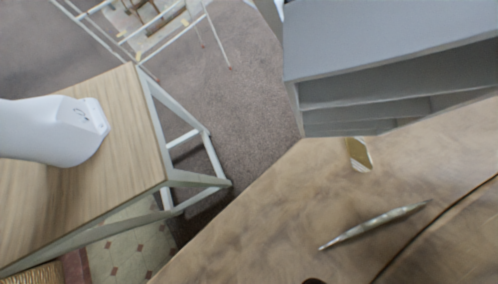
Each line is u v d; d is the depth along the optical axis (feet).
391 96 0.170
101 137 1.463
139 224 2.271
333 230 0.583
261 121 3.799
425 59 0.166
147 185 1.243
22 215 1.335
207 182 2.056
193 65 4.852
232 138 3.781
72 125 1.293
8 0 7.347
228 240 0.631
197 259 0.629
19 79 5.767
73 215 1.265
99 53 5.761
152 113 1.609
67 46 6.100
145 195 1.353
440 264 0.525
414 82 0.165
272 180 0.678
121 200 1.238
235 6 5.422
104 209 1.237
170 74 4.890
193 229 3.241
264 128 3.722
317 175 0.654
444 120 0.650
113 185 1.294
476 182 0.577
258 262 0.590
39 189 1.393
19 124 1.124
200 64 4.815
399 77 0.171
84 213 1.255
